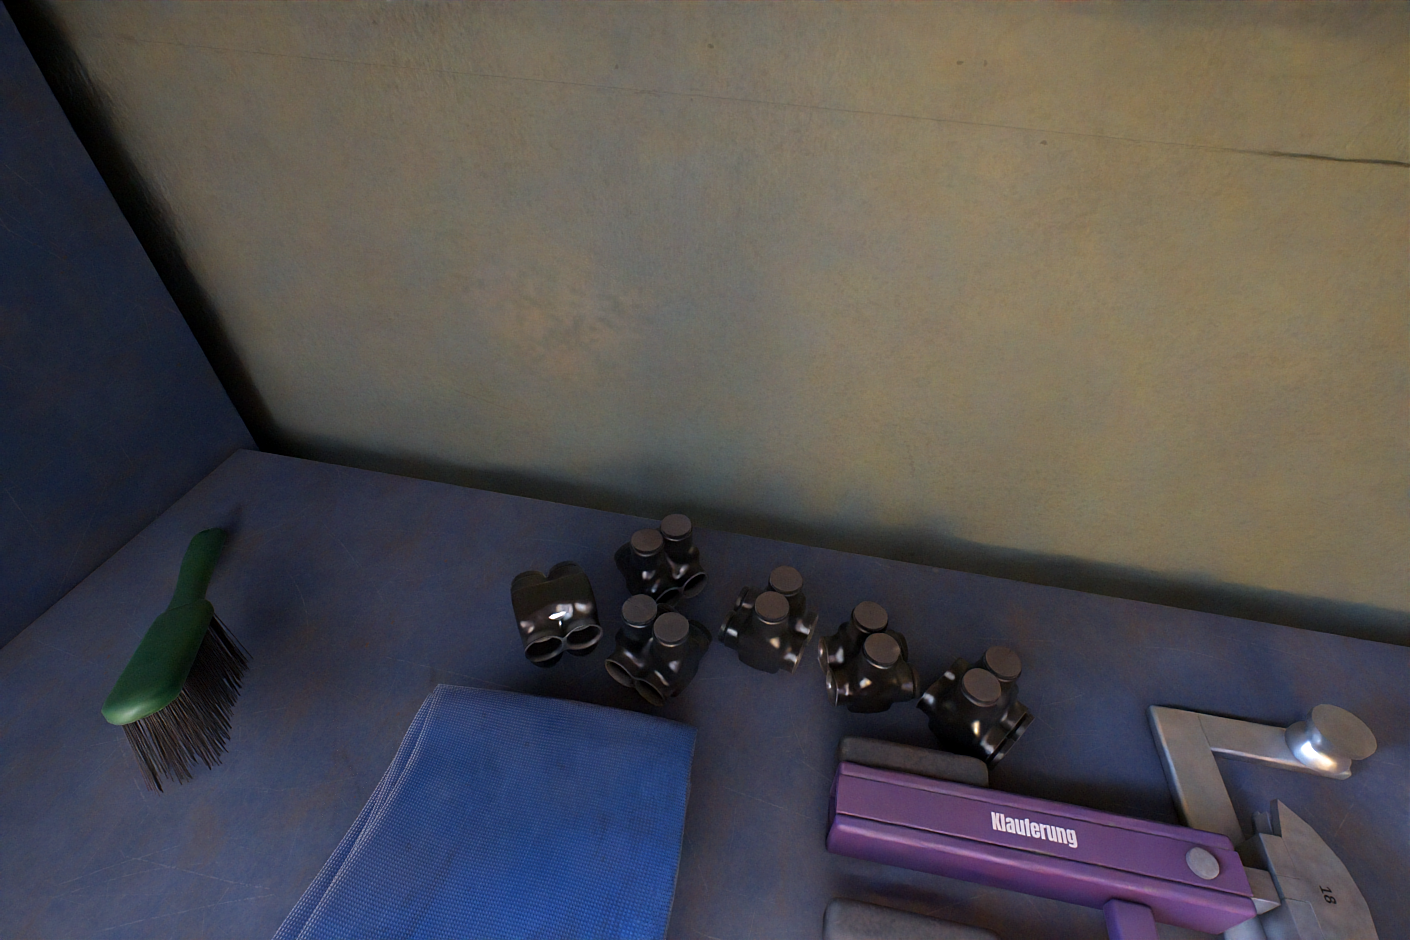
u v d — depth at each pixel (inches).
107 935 14.70
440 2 17.07
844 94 16.73
